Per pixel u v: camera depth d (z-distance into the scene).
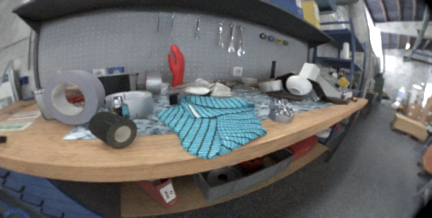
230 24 0.771
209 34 0.757
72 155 0.111
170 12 0.617
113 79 0.328
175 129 0.206
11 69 0.247
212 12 0.696
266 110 0.330
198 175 0.627
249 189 0.654
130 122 0.158
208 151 0.155
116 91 0.346
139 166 0.126
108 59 0.610
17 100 0.337
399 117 1.117
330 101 0.449
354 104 0.464
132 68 0.685
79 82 0.171
